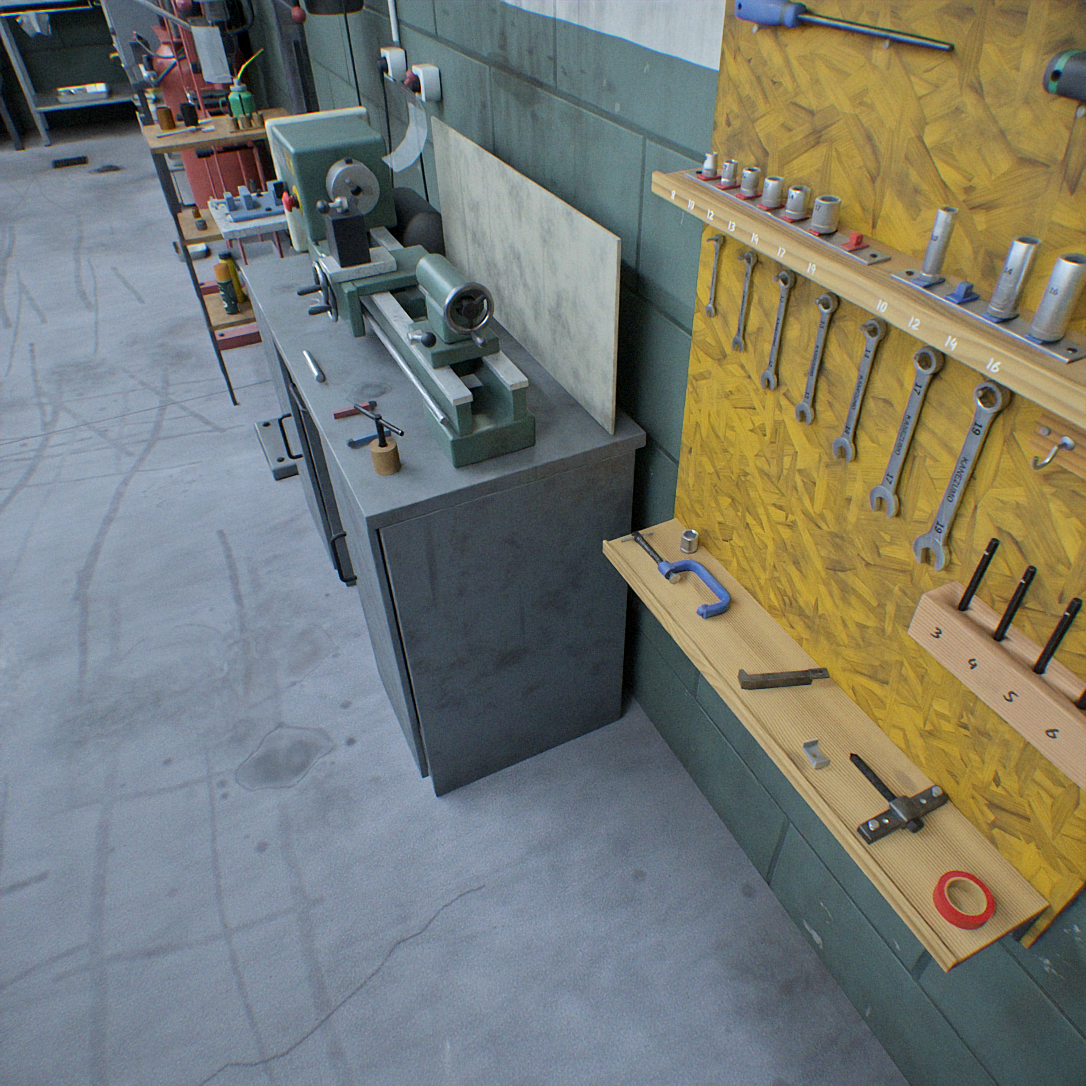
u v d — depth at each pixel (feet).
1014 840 3.043
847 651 3.620
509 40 4.922
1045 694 2.517
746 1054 4.531
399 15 6.518
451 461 4.326
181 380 10.453
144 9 12.353
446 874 5.365
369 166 5.656
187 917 5.193
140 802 5.830
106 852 5.545
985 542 2.742
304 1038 4.649
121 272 13.189
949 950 2.841
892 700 3.440
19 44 19.179
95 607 7.348
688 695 5.462
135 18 12.369
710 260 3.657
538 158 5.051
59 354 11.083
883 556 3.219
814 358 3.190
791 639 3.975
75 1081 4.515
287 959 4.981
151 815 5.749
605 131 4.250
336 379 5.101
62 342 11.353
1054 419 2.299
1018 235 2.164
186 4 6.074
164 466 9.003
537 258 4.714
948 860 3.107
